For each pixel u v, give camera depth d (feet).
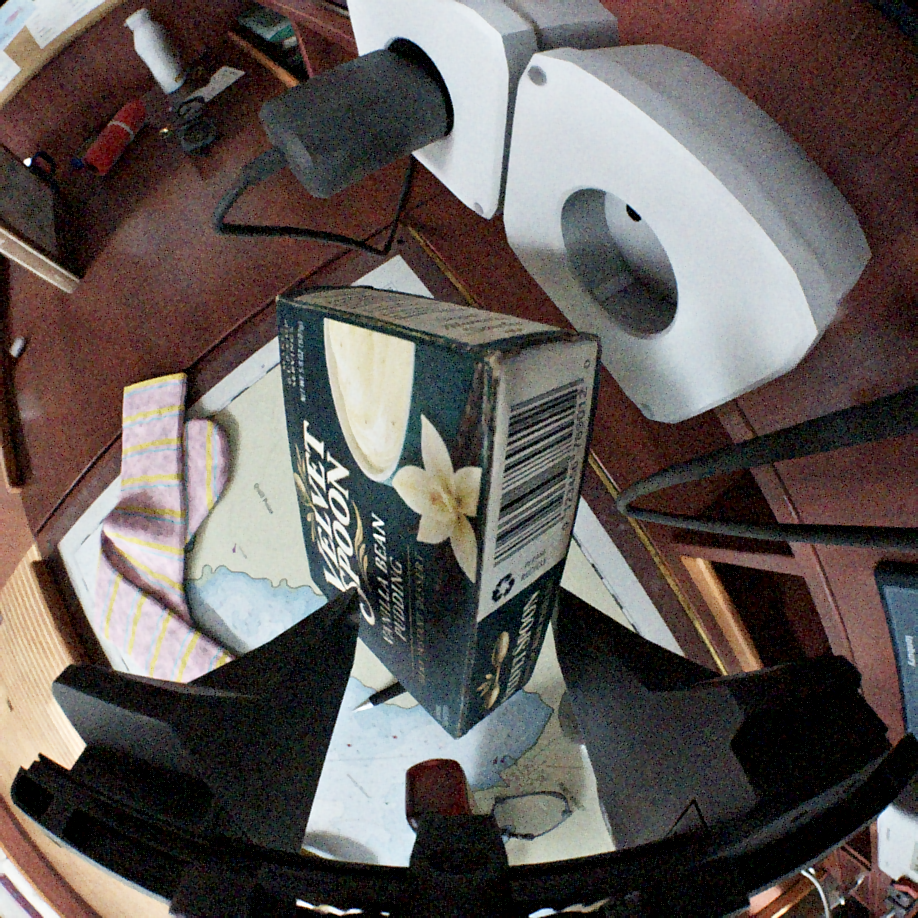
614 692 0.253
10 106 0.620
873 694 0.370
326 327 0.308
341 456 0.337
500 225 1.047
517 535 0.267
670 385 0.337
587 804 0.886
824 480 0.364
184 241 1.078
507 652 0.334
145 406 0.999
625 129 0.189
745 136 0.177
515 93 0.253
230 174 1.103
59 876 2.753
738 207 0.166
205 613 0.966
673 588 0.943
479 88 0.262
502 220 1.049
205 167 1.115
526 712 0.925
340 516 0.375
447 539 0.263
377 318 0.263
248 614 0.964
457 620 0.286
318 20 0.561
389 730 0.926
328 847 0.881
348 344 0.288
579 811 0.884
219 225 0.350
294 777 0.231
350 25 0.506
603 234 0.355
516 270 1.031
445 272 1.039
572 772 0.900
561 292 0.406
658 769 0.190
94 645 0.958
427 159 0.441
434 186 1.067
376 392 0.274
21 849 2.387
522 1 0.197
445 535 0.264
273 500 0.993
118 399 1.026
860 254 0.178
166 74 1.077
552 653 0.940
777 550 0.551
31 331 1.078
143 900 2.947
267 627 0.960
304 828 0.229
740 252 0.183
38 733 3.331
